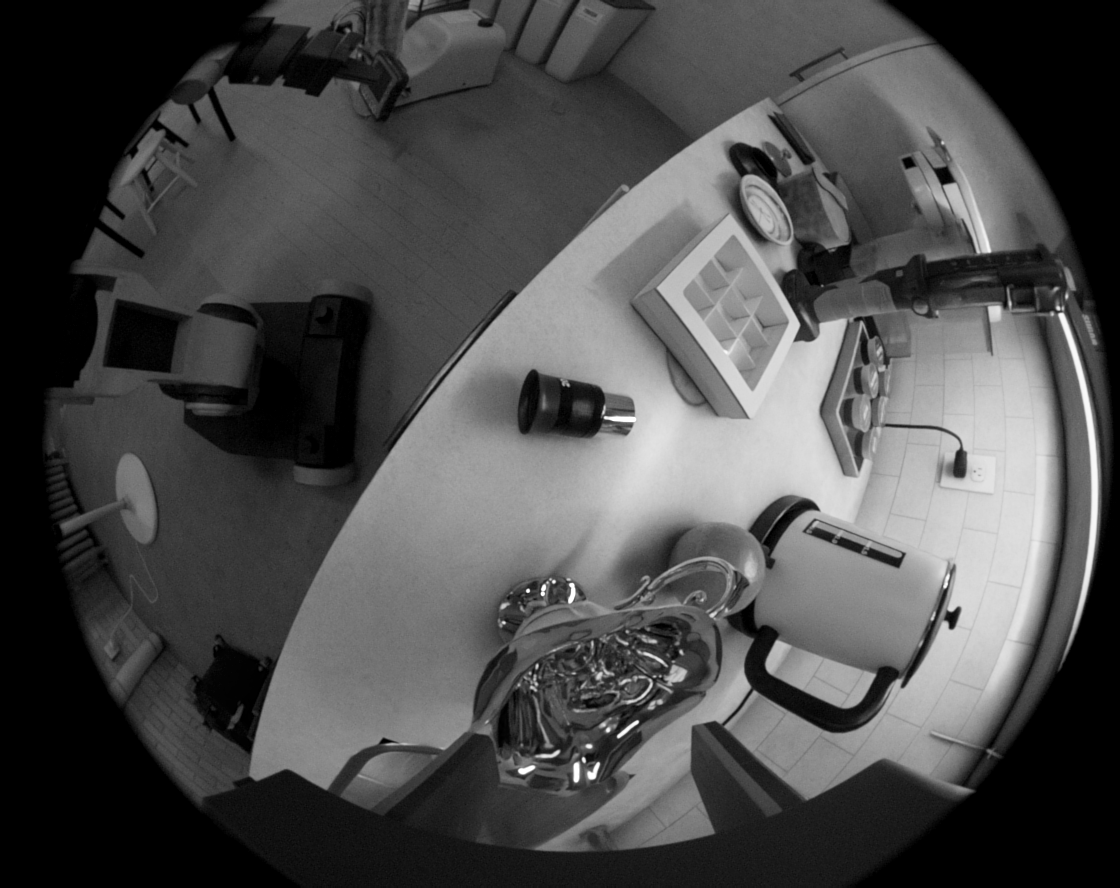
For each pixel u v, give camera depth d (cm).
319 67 10.8
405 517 18.8
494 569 21.2
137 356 14.1
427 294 98.0
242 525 74.1
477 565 20.7
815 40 37.0
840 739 22.0
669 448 26.1
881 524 39.5
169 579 52.6
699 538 23.0
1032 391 16.3
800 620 23.1
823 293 26.0
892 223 40.7
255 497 76.9
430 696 19.3
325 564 16.6
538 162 108.1
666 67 99.5
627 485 24.8
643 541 25.7
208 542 66.2
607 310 23.4
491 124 98.2
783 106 35.7
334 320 69.8
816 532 26.3
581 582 23.8
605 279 23.2
